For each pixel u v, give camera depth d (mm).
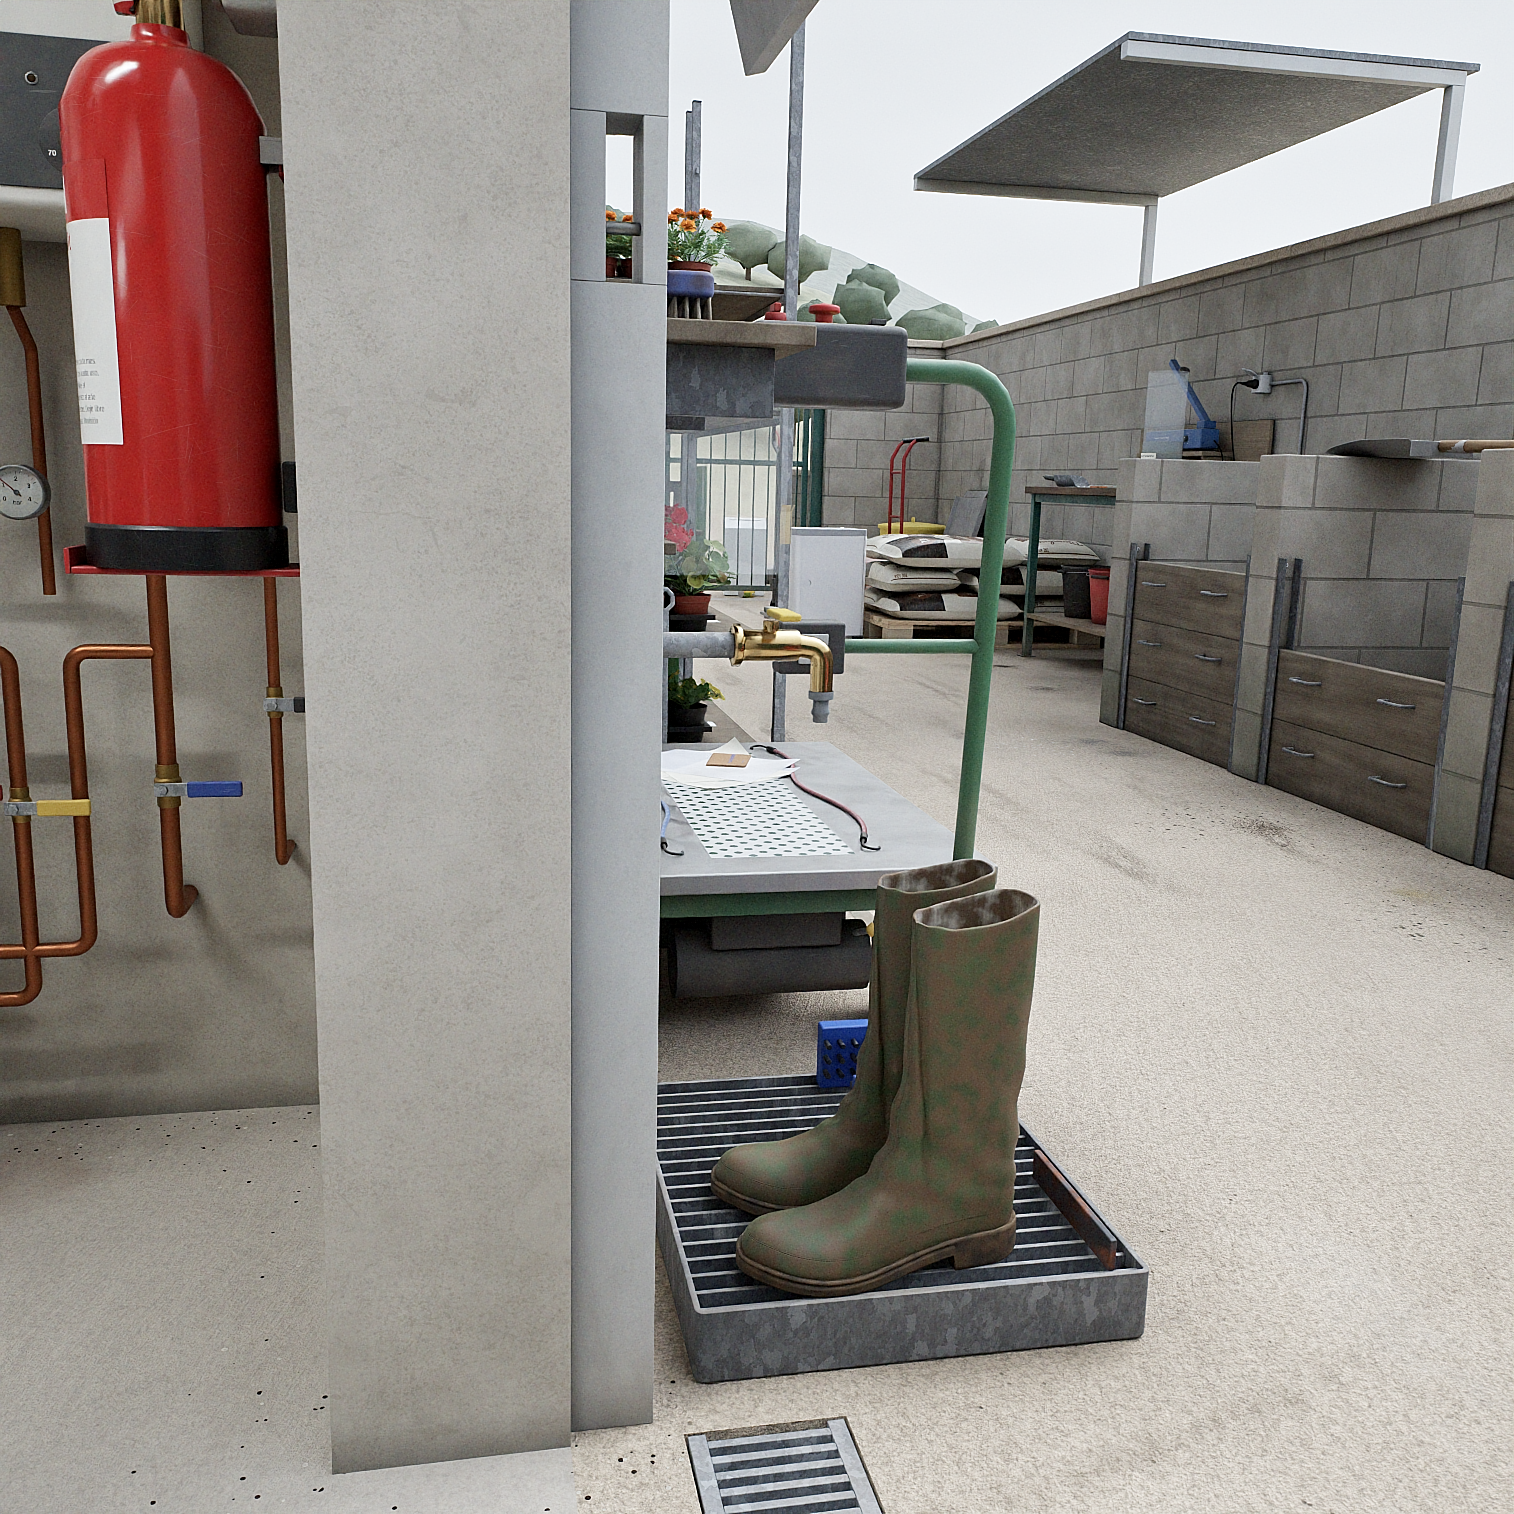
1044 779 4187
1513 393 4695
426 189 1027
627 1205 1239
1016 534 8903
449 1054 1159
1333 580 4145
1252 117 5676
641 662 1147
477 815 1125
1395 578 4185
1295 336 5906
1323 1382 1374
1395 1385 1373
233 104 1060
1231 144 6119
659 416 1111
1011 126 5905
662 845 2098
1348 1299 1517
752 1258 1386
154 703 1677
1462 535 4202
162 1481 1199
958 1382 1357
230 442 1091
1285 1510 1201
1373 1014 2354
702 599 3329
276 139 1090
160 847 1805
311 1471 1215
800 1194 1512
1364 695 3732
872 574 7788
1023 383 8759
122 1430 1261
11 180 1416
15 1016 1809
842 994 2376
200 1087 1876
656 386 1106
